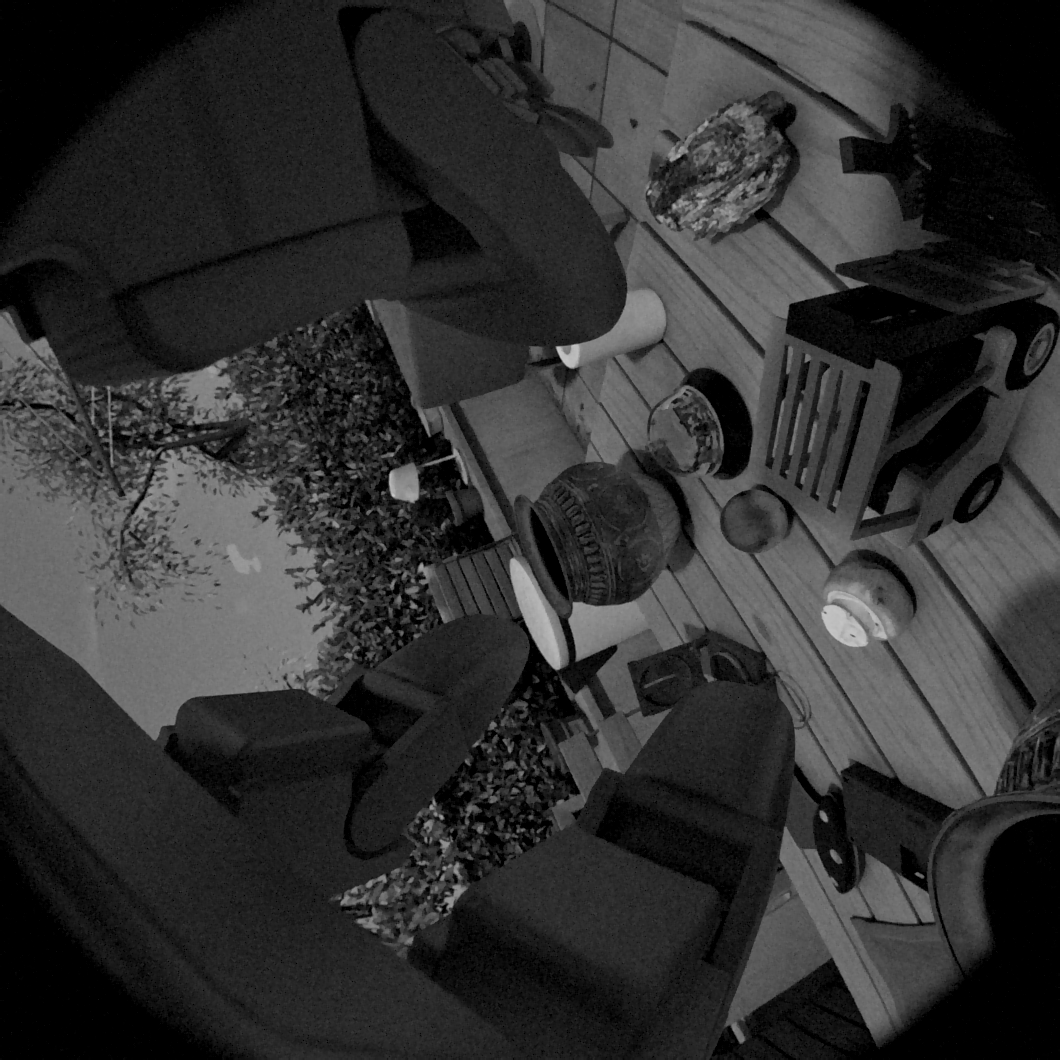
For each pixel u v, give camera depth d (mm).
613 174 1557
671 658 499
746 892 60
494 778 2354
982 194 157
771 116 225
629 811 75
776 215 268
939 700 280
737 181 245
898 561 279
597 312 71
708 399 361
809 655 382
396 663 107
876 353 146
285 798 70
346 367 3521
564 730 2002
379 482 3037
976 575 236
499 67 253
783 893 1000
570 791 2390
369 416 3231
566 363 409
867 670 329
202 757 72
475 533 2938
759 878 61
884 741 334
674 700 508
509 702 2439
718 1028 53
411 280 60
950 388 189
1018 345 161
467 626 118
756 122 224
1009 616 225
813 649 377
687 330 379
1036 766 124
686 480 454
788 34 211
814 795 435
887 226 215
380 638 2597
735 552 425
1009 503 210
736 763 75
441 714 95
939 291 149
